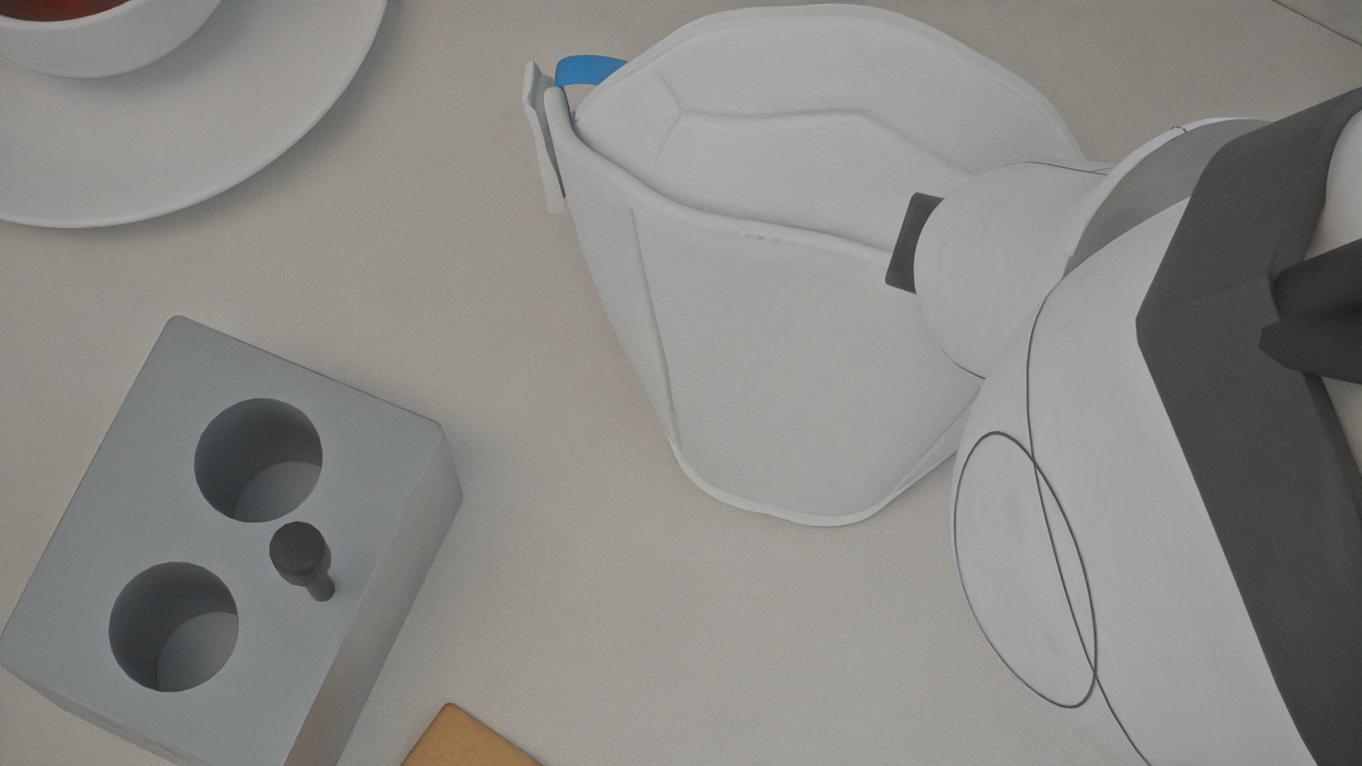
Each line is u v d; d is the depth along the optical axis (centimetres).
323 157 52.6
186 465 44.0
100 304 50.9
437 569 48.3
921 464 47.5
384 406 44.6
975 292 33.6
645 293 44.9
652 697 47.2
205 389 44.7
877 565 48.5
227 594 44.9
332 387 44.7
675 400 47.0
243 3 53.4
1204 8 54.8
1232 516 17.7
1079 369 22.1
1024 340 24.0
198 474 44.3
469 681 47.3
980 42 54.2
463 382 50.2
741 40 40.7
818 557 48.6
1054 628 23.5
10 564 48.1
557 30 54.2
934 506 49.1
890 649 47.7
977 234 33.9
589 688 47.2
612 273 45.3
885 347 43.2
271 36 52.8
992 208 34.0
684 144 42.3
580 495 49.1
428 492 45.1
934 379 43.7
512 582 48.2
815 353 44.0
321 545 39.8
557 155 45.2
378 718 46.9
